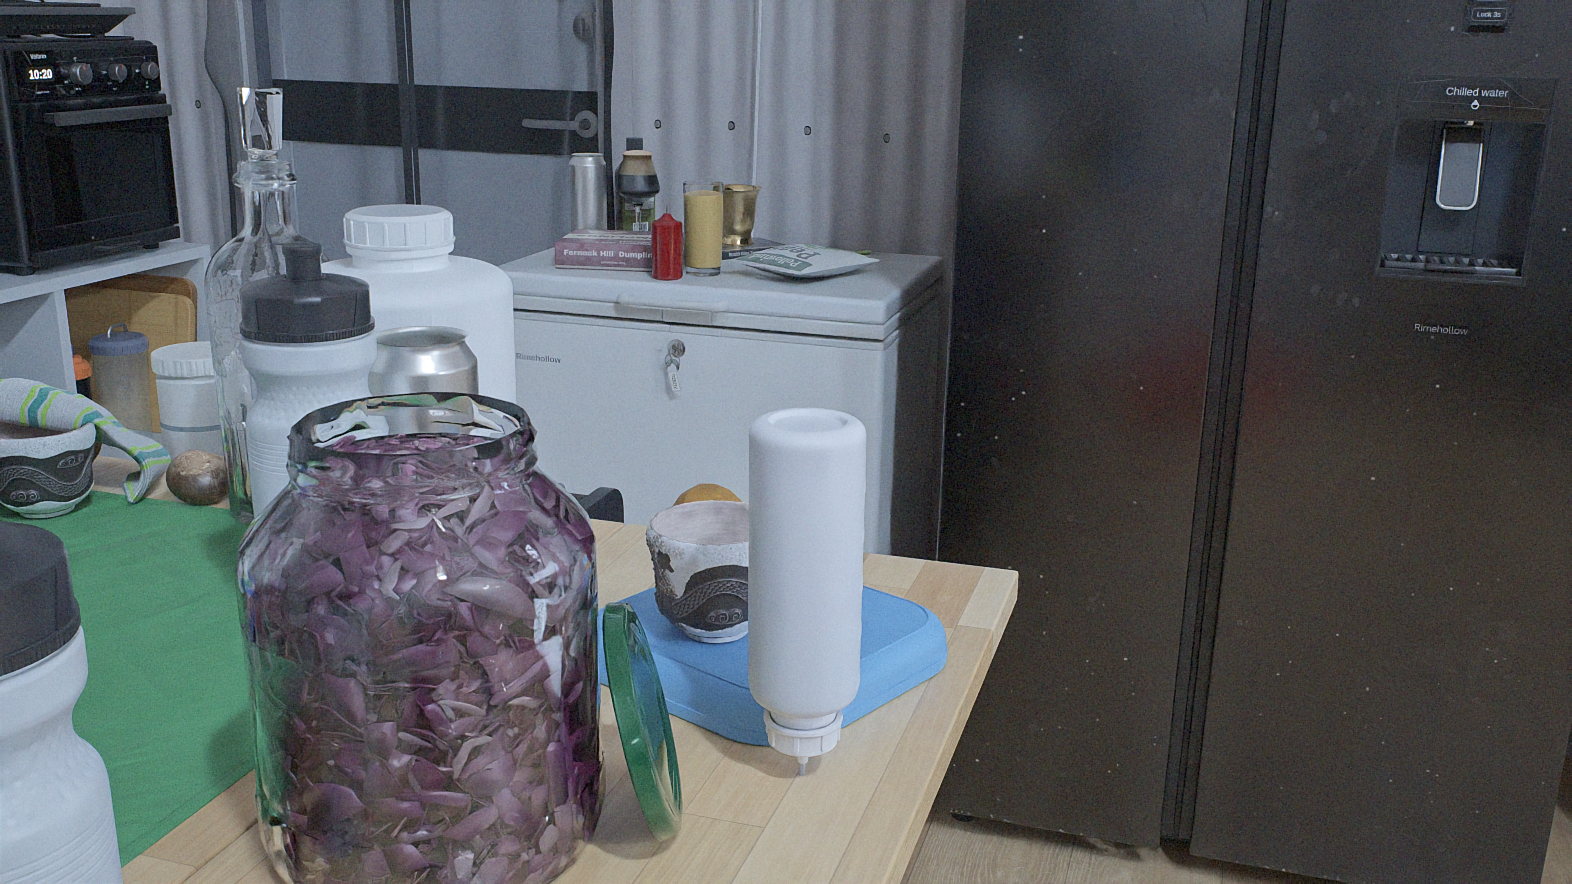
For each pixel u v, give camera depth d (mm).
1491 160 1869
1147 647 2106
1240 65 1858
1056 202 1972
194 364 1142
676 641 796
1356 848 2094
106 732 739
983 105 1966
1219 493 2058
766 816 672
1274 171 1879
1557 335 1832
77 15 2512
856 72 2677
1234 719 2096
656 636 802
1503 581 1932
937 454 2827
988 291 2034
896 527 2469
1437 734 2014
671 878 624
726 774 709
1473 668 1975
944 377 2785
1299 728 2071
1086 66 1913
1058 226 1980
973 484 2118
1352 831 2089
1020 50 1932
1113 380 2015
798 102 2724
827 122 2709
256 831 655
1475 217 1889
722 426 2354
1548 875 2246
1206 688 2142
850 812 677
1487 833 2031
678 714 762
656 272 2336
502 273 964
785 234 2793
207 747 726
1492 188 1877
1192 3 1854
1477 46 1771
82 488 1035
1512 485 1896
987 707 2208
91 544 989
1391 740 2036
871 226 2745
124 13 2609
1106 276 1979
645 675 655
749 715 734
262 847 643
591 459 2444
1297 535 1997
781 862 636
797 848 647
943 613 901
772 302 2262
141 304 2841
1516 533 1911
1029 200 1982
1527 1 1742
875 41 2646
